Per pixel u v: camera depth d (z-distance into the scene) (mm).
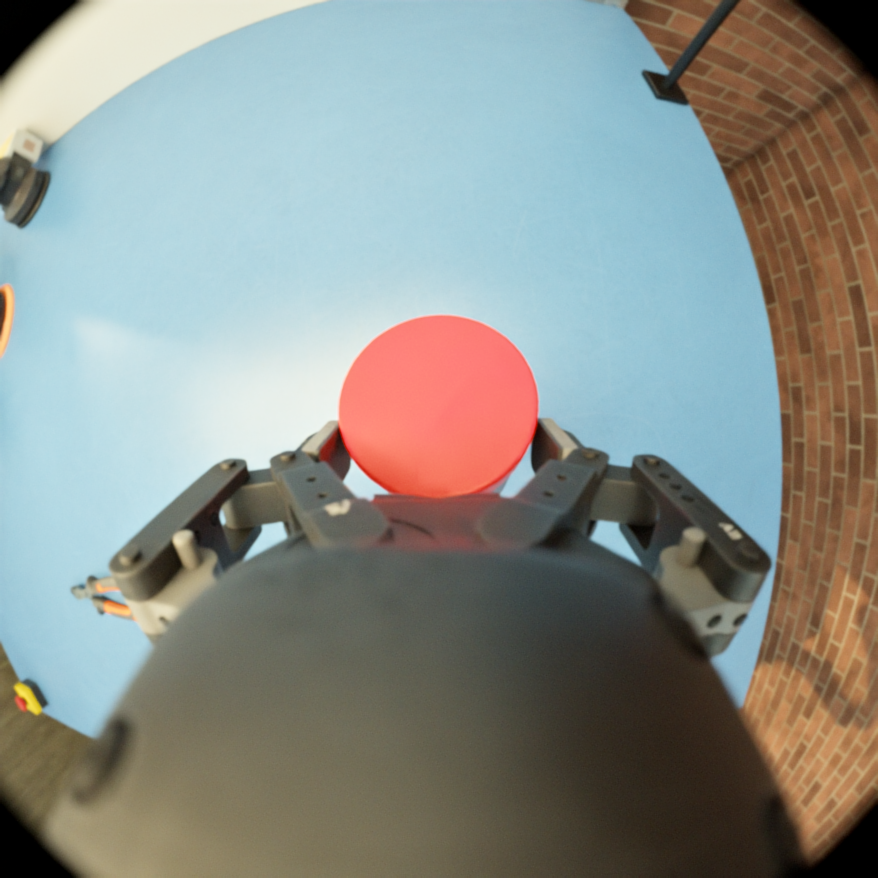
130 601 56
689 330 355
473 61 324
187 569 68
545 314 355
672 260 348
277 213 344
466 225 347
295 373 359
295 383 360
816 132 483
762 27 247
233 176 338
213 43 308
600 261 349
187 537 67
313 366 359
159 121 324
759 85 463
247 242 347
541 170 340
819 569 876
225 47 311
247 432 364
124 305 350
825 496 871
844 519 771
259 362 358
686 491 83
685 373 359
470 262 350
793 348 966
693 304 352
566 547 68
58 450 366
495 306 354
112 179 331
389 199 344
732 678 397
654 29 411
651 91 323
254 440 365
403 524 77
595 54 318
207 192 339
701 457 367
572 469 86
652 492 89
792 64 311
